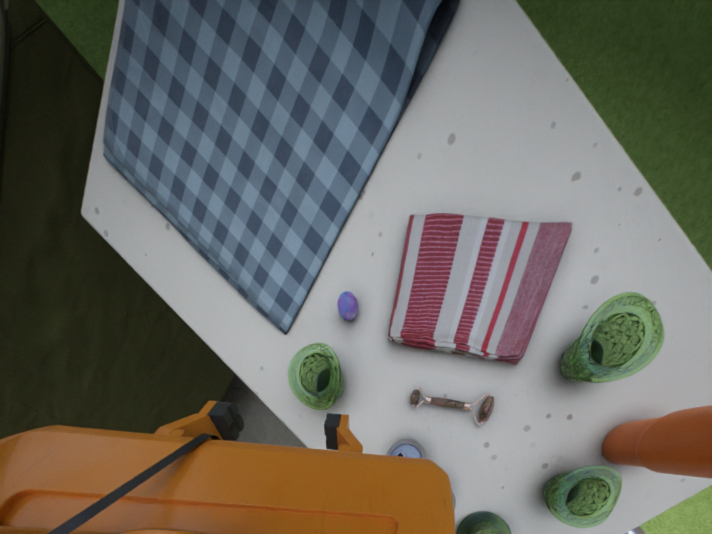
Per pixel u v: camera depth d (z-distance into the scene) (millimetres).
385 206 339
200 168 366
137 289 596
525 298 329
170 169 374
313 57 305
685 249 292
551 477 402
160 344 723
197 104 344
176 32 324
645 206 288
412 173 323
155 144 369
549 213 307
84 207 429
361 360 409
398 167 324
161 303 649
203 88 337
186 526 80
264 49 312
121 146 379
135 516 81
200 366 859
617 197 290
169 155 369
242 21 308
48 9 966
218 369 917
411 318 364
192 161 366
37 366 575
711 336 310
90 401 703
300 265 379
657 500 380
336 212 349
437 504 93
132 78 349
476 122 296
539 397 371
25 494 81
